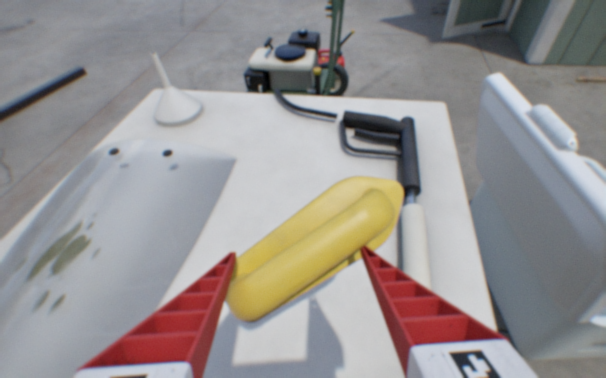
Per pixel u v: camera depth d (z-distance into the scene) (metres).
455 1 2.424
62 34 3.209
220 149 0.607
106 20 3.455
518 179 0.736
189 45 2.854
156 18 3.425
